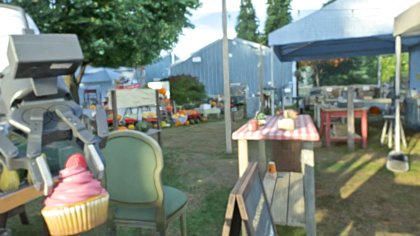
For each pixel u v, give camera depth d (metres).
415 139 6.408
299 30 5.673
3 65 0.394
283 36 5.763
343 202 3.157
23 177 2.755
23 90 0.368
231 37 21.152
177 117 10.854
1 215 2.788
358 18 5.376
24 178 2.780
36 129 0.351
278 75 20.490
